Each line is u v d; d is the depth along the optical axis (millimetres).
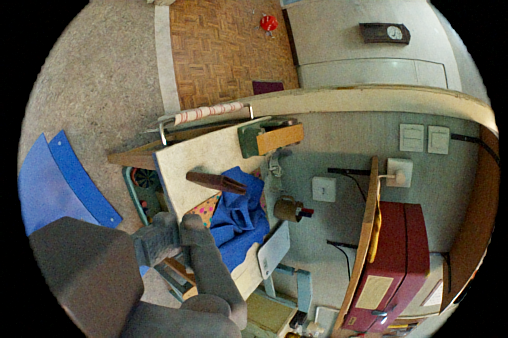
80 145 623
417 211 379
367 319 320
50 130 443
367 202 299
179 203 373
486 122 186
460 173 335
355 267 287
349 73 2119
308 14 1989
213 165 448
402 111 406
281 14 2130
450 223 389
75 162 597
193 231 120
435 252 444
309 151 637
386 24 1393
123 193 854
